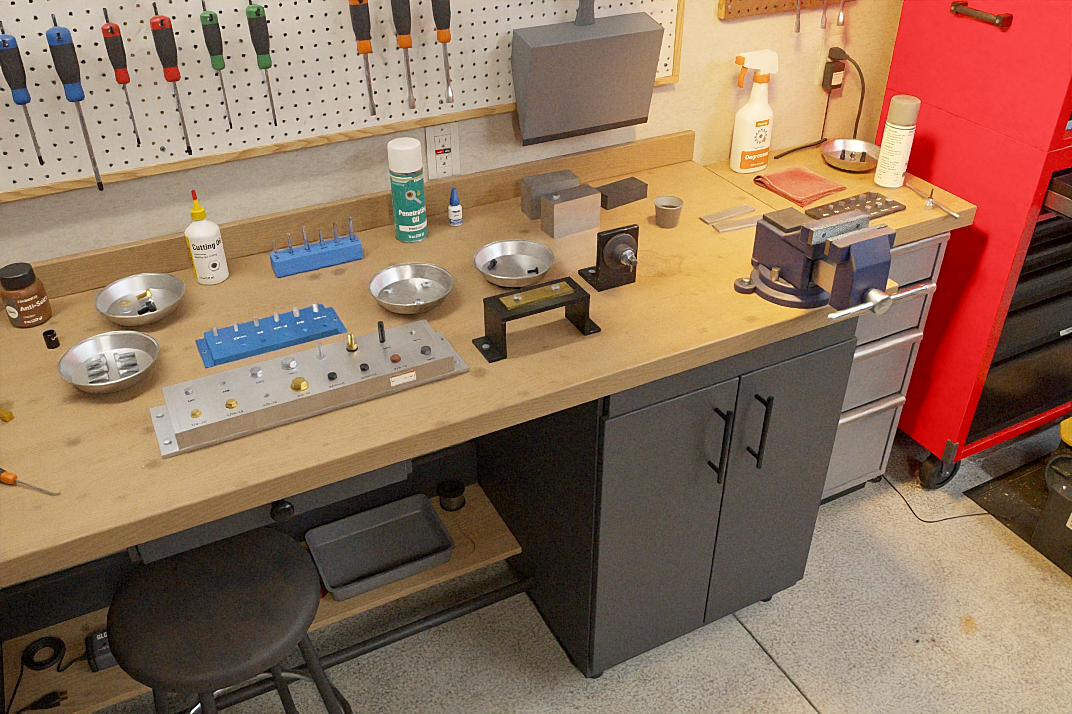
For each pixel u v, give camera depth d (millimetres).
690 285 1702
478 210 1963
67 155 1550
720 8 2028
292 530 2152
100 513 1208
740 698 2037
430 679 2078
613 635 1935
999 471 2658
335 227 1747
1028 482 2612
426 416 1380
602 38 1805
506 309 1482
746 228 1895
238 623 1410
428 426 1360
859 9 2223
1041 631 2185
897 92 2261
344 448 1319
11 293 1543
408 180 1765
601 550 1769
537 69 1784
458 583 2312
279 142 1708
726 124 2212
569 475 1791
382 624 2206
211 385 1379
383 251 1811
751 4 2040
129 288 1648
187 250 1734
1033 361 2417
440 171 1916
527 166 1988
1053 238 2146
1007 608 2243
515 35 1791
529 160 2008
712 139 2215
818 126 2355
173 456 1303
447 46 1765
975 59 2040
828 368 1814
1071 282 2300
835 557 2384
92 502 1225
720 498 1865
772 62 2064
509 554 2165
